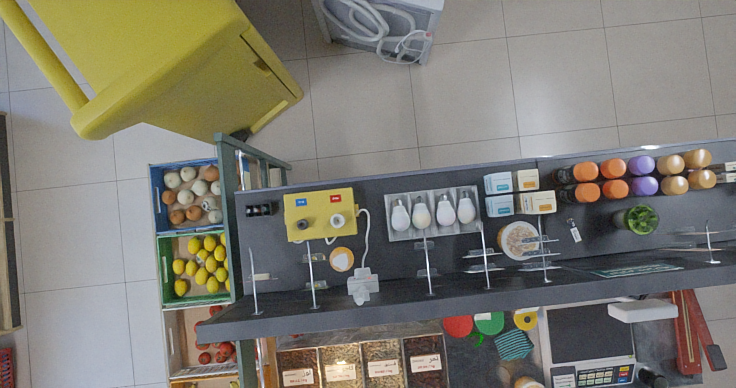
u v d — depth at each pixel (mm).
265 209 1568
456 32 2959
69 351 2875
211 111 2279
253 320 1190
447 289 1326
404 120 2935
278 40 2956
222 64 1906
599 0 2968
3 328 2782
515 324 1993
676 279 1195
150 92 1692
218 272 2140
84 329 2880
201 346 2132
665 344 1961
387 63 2950
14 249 2893
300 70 2948
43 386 2866
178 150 2927
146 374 2869
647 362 1986
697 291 2891
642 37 2958
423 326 1989
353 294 1288
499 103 2940
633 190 1434
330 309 1226
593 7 2966
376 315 1191
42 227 2907
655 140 2931
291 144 2929
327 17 2503
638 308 1576
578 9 2966
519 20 2962
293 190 1626
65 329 2880
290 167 2865
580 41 2957
